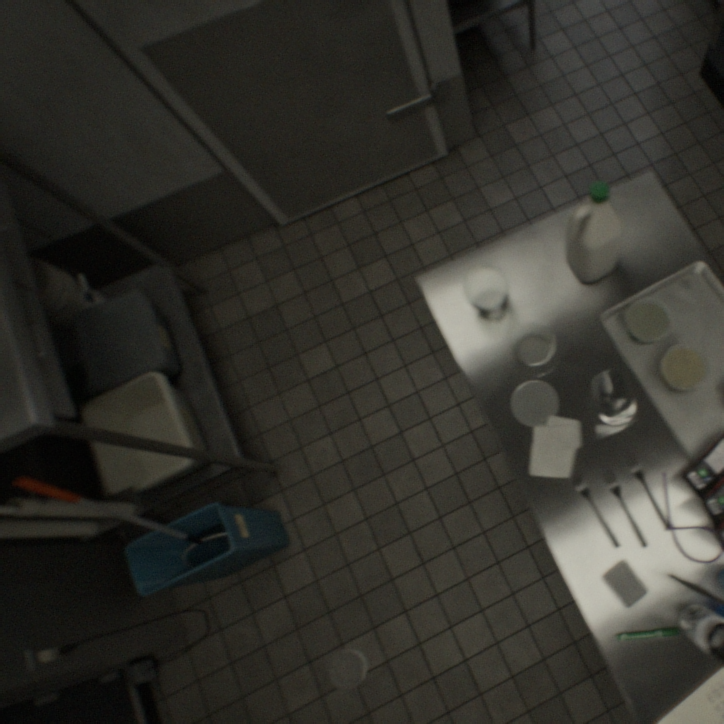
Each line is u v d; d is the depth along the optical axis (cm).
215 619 171.1
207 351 193.5
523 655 167.9
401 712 164.2
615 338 99.0
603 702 164.5
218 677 166.9
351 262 202.0
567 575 89.1
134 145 153.5
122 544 162.7
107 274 189.6
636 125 216.4
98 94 137.5
